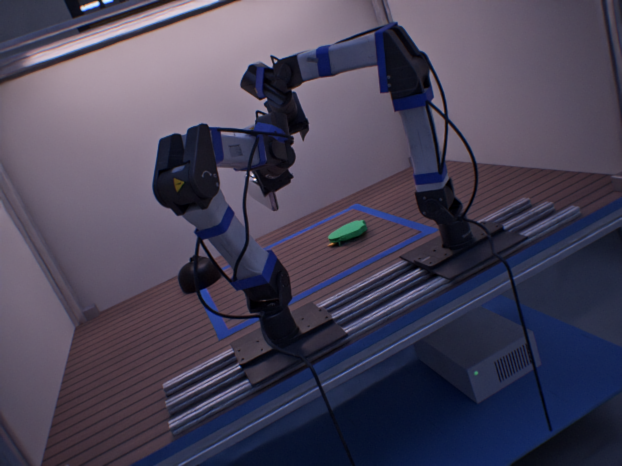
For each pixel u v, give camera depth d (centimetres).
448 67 162.3
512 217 121.3
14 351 108.1
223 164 91.9
